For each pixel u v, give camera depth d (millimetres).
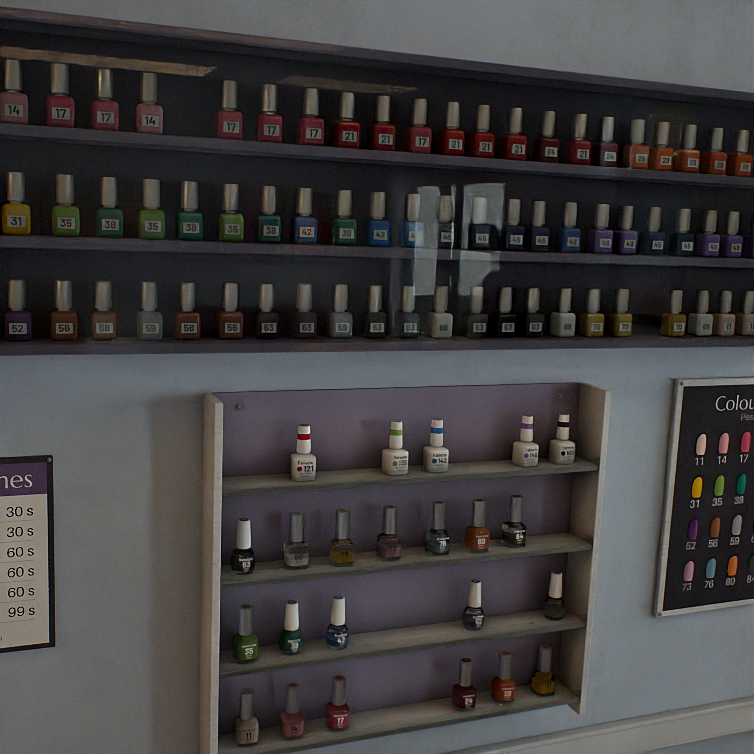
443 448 1388
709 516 1648
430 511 1446
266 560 1360
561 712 1613
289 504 1359
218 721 1373
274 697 1400
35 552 1237
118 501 1274
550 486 1521
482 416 1453
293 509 1362
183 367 1277
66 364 1220
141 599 1308
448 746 1538
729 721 1732
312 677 1418
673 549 1630
